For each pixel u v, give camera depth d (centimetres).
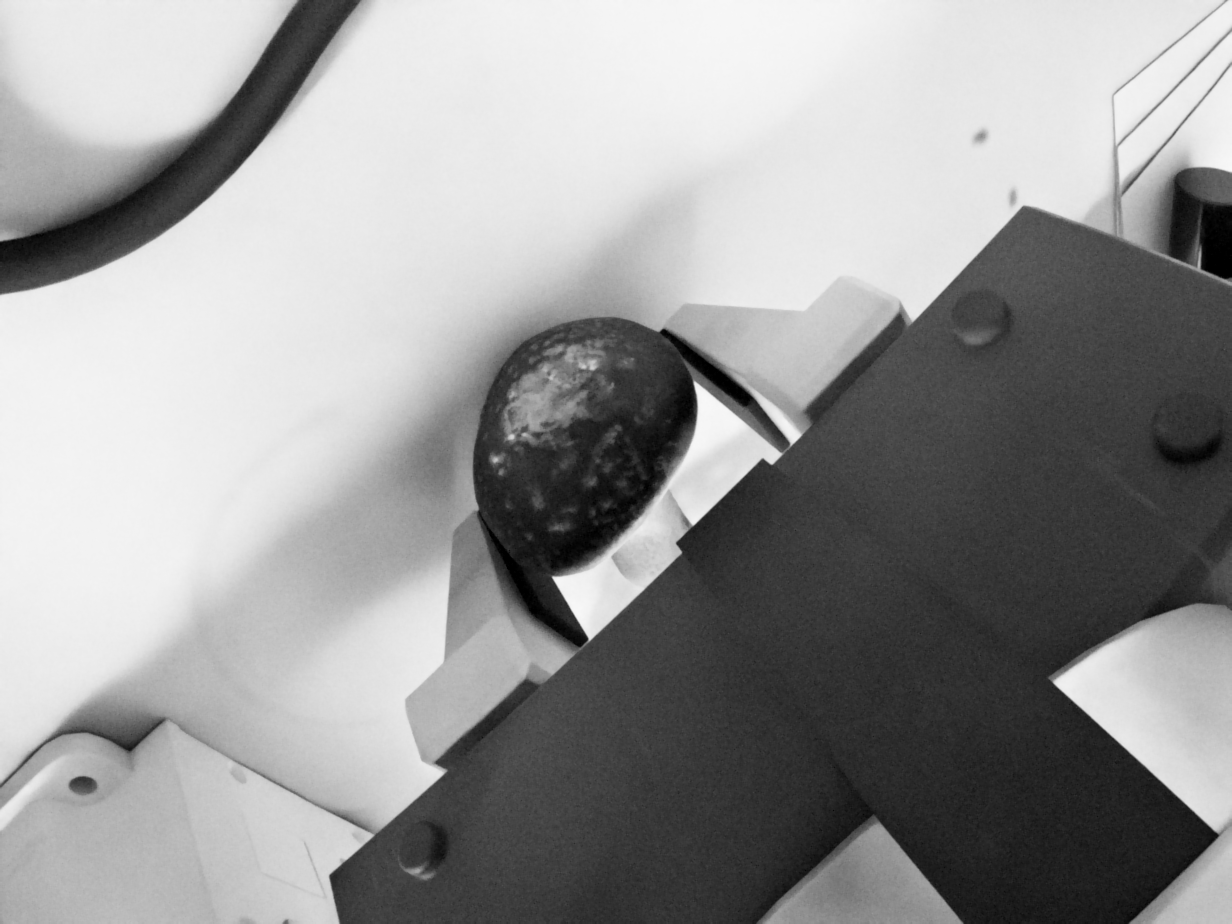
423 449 13.4
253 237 10.5
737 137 13.8
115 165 9.1
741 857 6.3
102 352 10.0
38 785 11.4
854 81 14.5
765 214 14.8
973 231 18.2
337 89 10.2
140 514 11.3
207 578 12.3
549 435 11.7
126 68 8.7
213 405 11.2
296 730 14.5
